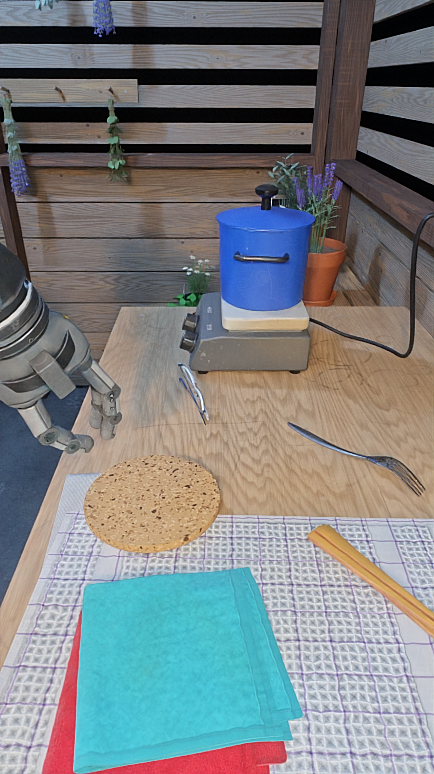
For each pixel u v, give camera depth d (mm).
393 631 436
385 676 403
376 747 359
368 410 735
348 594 467
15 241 1999
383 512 560
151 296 2210
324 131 1811
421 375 823
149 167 1947
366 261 1653
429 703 385
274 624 441
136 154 1874
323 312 1048
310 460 637
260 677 391
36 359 353
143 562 497
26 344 343
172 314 1036
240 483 600
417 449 657
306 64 1783
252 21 1719
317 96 1795
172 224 2056
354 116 1708
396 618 446
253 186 1986
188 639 415
